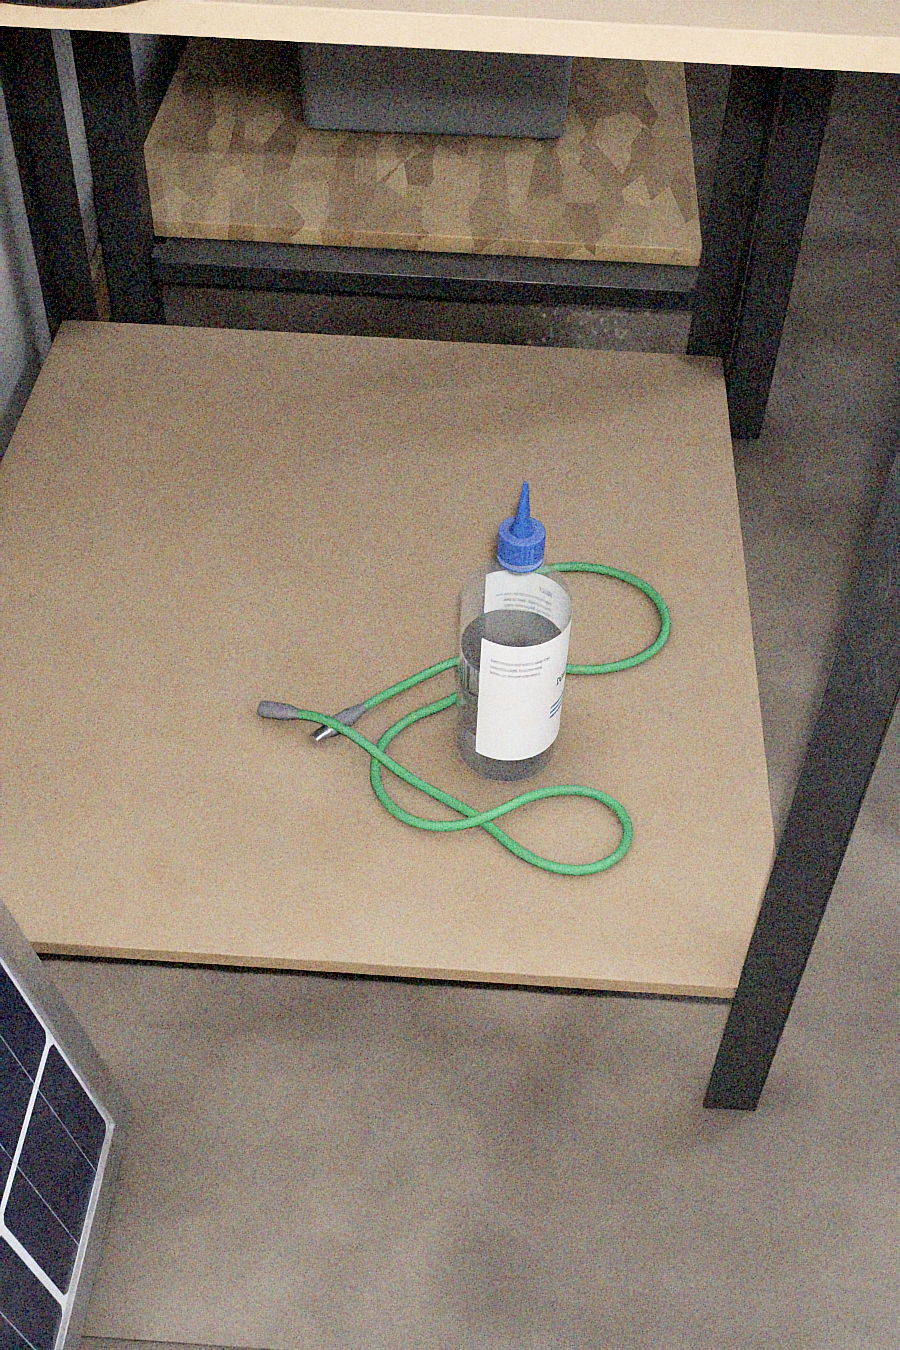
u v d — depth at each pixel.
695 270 1.710
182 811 0.976
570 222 1.423
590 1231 0.935
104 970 1.055
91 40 1.246
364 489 1.206
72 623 1.092
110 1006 1.035
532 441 1.255
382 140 1.524
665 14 0.500
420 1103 0.992
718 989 0.898
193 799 0.983
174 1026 1.026
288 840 0.962
